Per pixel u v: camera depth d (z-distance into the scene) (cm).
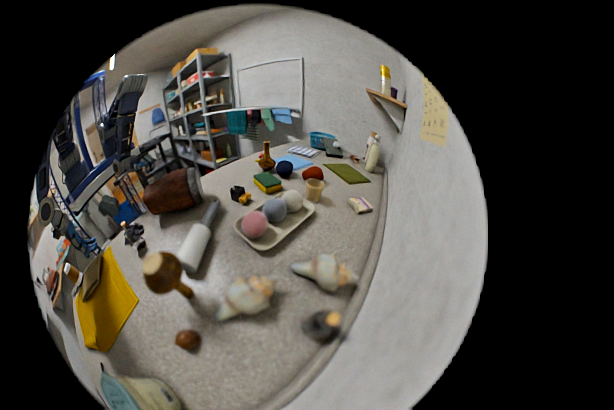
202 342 20.1
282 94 84.3
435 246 6.5
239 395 13.5
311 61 44.6
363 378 5.8
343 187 49.3
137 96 18.2
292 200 35.6
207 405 11.3
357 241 32.6
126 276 28.1
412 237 12.9
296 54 44.1
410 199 17.4
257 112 86.8
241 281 22.3
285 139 117.9
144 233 38.2
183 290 23.4
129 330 18.9
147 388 7.9
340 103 61.7
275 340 20.5
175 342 18.5
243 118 99.0
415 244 11.4
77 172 18.7
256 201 44.2
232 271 29.6
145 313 22.5
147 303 24.1
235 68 80.5
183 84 99.7
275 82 77.6
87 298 20.4
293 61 51.7
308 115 86.2
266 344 20.1
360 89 42.4
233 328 22.1
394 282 13.1
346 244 32.3
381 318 11.2
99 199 121.5
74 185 19.0
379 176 60.1
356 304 19.4
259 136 135.3
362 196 45.7
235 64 75.7
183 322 22.3
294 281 27.5
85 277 23.3
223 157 179.7
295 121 97.8
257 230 30.7
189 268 26.9
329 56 32.6
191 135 165.4
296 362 17.5
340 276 22.4
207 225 34.3
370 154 55.2
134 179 322.8
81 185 22.5
